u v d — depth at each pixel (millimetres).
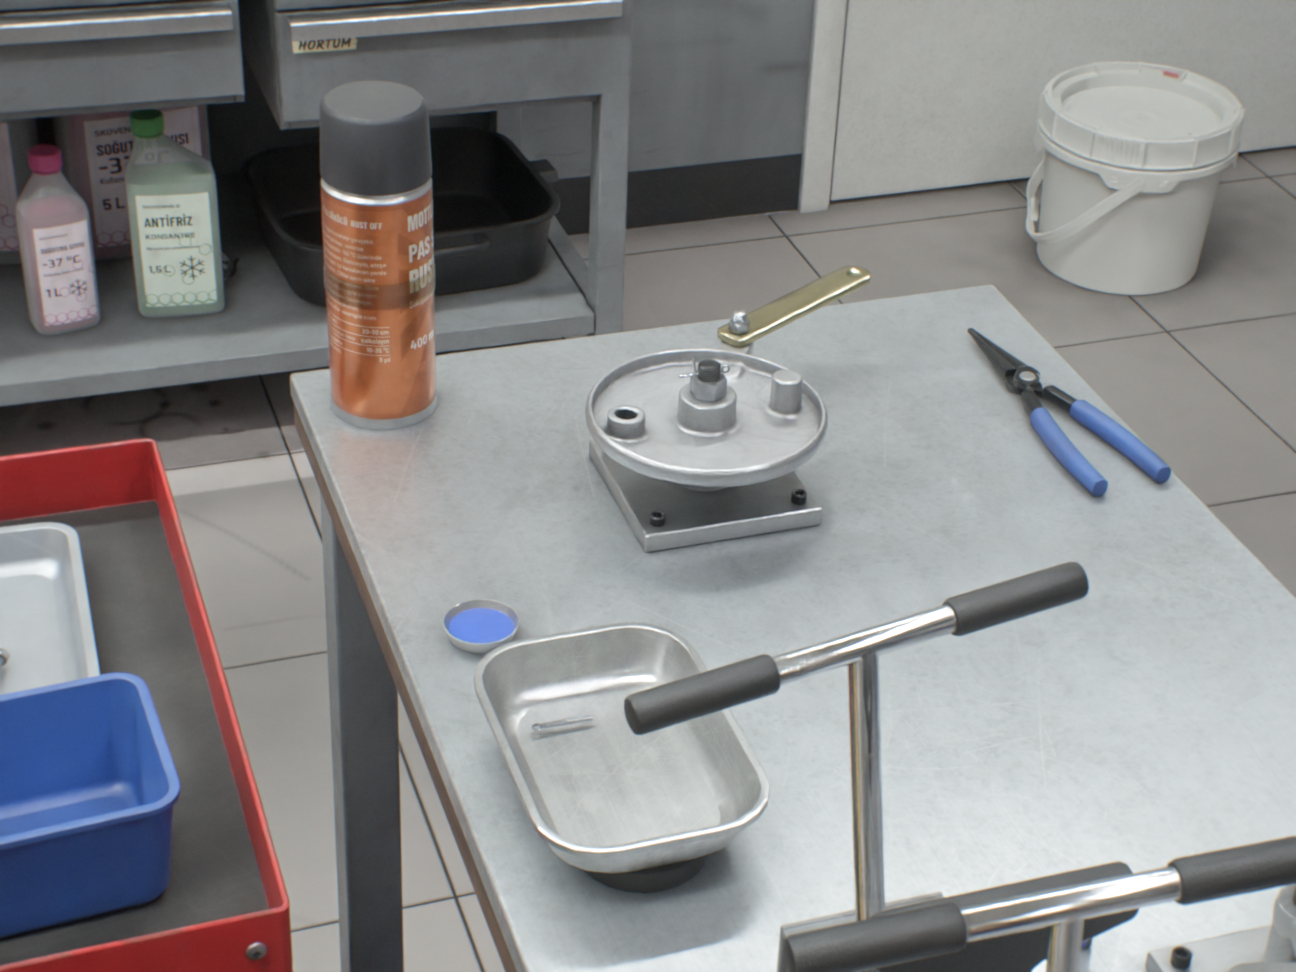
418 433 1402
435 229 3271
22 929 1142
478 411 1427
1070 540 1335
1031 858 1100
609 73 2910
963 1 3691
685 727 1147
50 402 3157
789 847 1098
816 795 1131
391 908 1630
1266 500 3091
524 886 1066
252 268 3151
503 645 1156
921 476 1387
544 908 1055
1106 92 3638
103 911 1156
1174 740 1182
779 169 3735
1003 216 3800
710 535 1312
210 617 2756
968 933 687
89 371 2895
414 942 2310
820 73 3652
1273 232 3791
